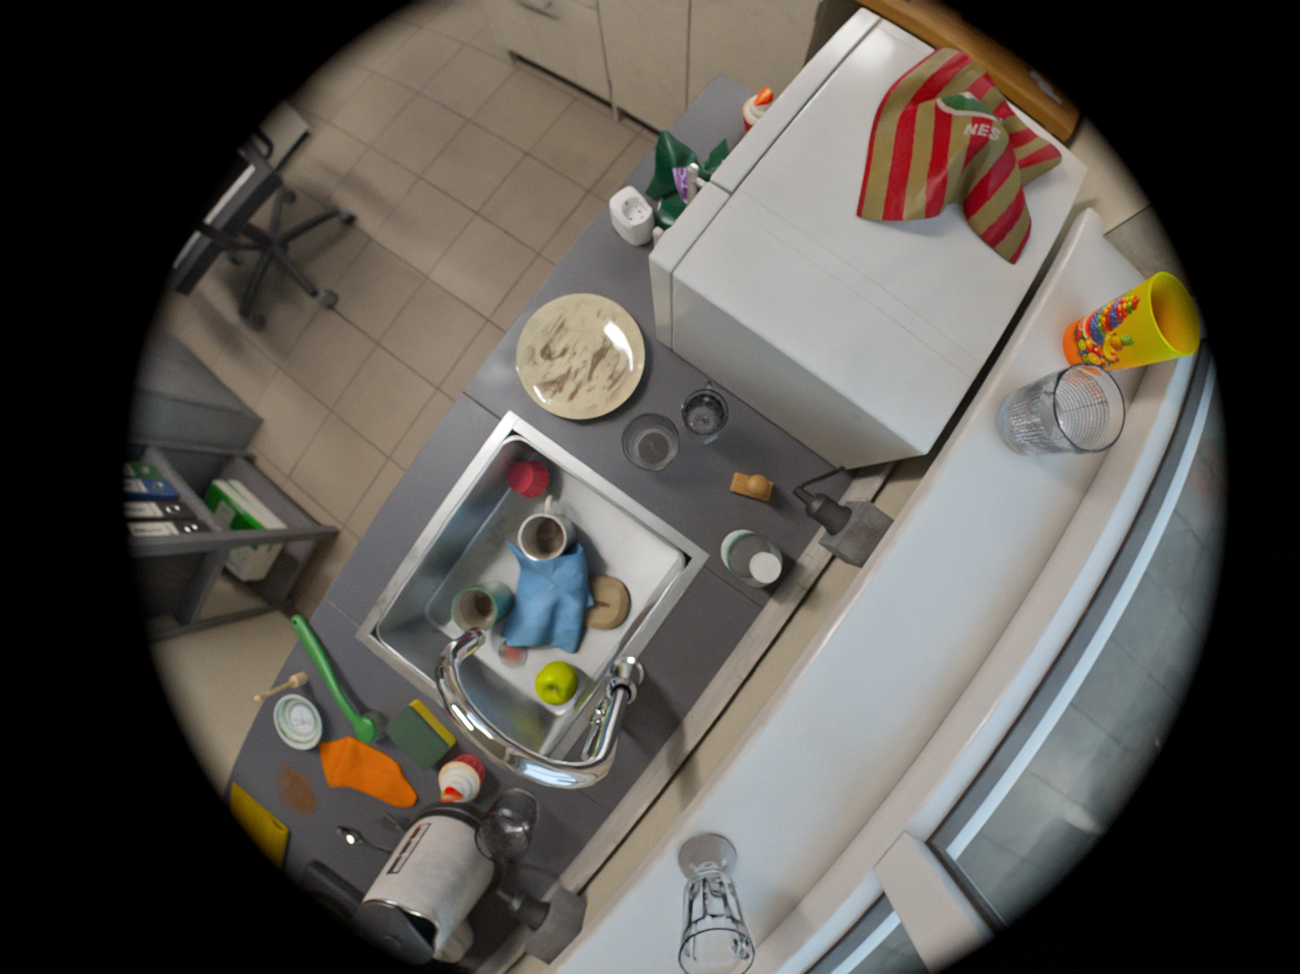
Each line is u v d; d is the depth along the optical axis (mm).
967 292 487
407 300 1668
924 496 470
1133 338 380
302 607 1628
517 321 756
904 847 391
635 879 461
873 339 484
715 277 486
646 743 734
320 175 1687
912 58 497
